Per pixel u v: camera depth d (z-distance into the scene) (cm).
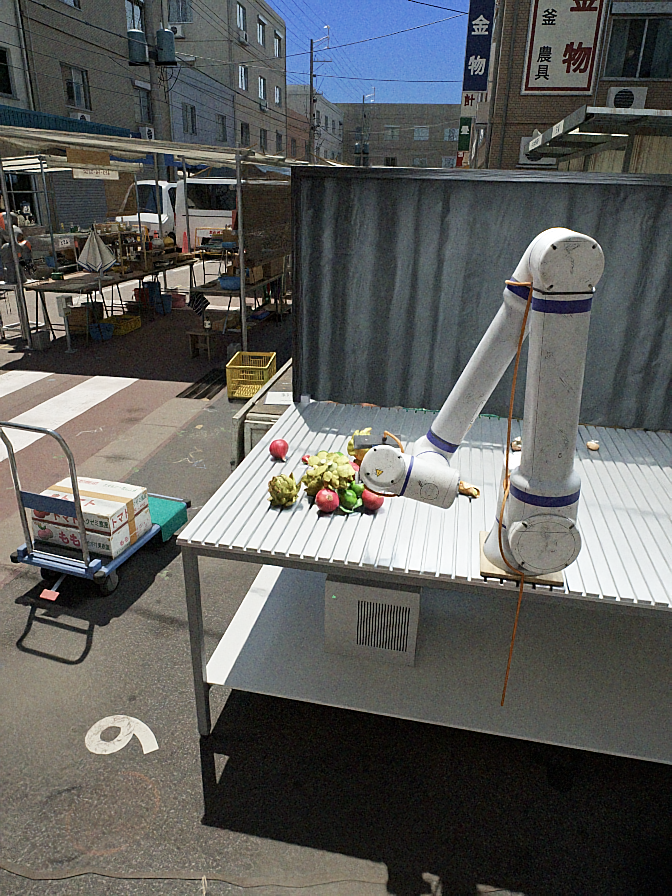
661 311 249.6
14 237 644.9
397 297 267.7
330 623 210.4
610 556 172.7
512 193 244.4
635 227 239.6
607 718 191.4
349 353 281.1
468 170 238.8
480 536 178.3
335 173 248.9
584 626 232.4
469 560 171.3
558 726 188.1
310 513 191.5
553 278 116.4
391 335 273.9
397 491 143.1
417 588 201.1
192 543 176.0
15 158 1109.2
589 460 235.3
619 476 222.4
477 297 261.2
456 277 261.5
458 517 191.4
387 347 276.3
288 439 247.4
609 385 263.4
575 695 200.0
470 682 204.4
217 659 211.5
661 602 153.7
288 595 245.9
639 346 257.0
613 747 181.3
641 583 160.9
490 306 261.7
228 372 532.6
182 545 177.0
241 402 534.0
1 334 728.0
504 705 195.5
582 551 174.8
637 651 220.2
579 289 116.5
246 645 218.3
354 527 184.2
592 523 191.6
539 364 126.2
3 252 696.3
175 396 544.7
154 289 842.7
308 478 198.3
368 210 257.6
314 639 222.2
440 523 187.7
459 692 200.2
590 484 217.1
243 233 603.1
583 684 204.7
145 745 204.4
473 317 264.8
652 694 201.1
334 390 290.4
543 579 159.2
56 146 729.4
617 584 160.3
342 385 287.1
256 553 172.7
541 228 246.8
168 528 305.3
